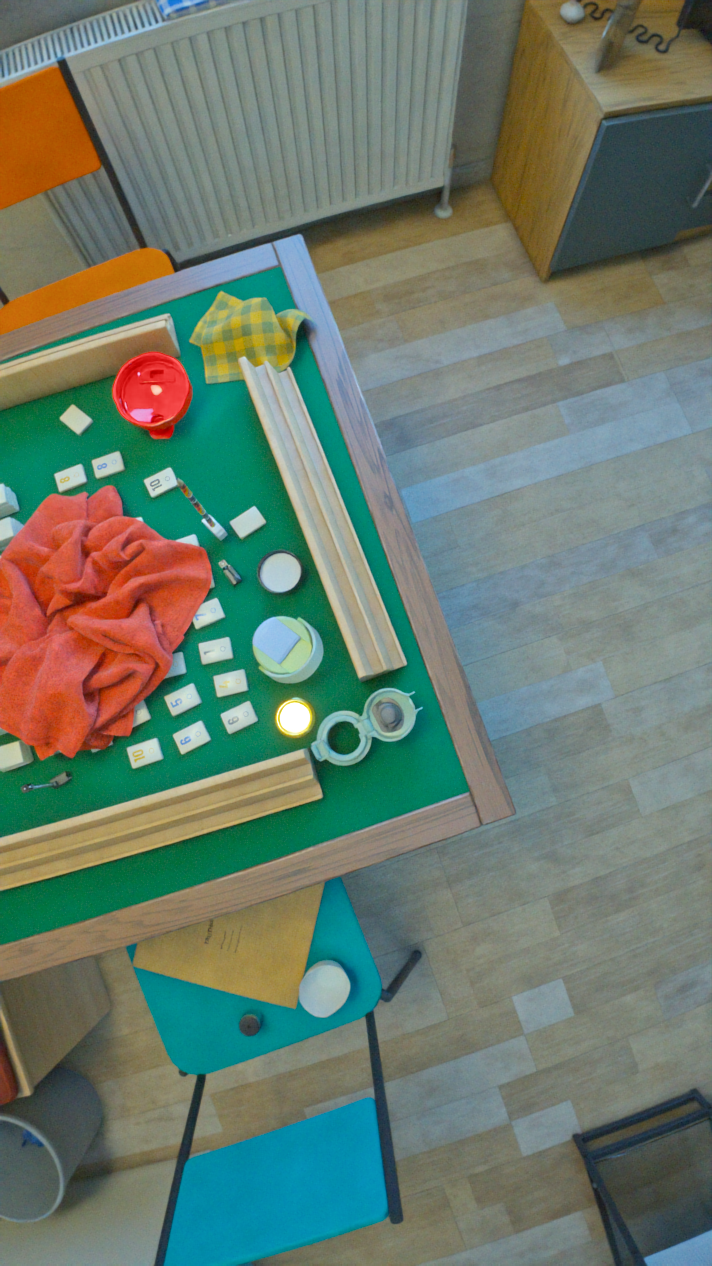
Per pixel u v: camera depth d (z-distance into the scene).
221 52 1.077
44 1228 1.183
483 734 0.797
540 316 1.707
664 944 1.463
